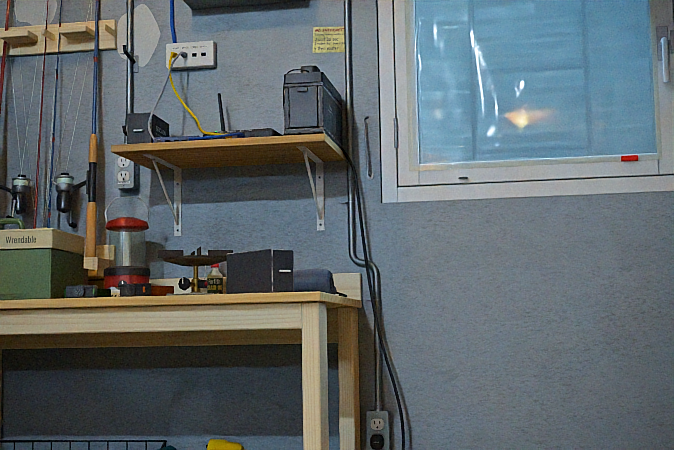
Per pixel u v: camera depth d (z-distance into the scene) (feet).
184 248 9.272
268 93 9.284
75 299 7.488
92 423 9.255
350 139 9.050
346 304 8.188
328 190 9.094
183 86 9.434
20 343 9.286
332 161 9.115
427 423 8.734
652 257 8.551
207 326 7.395
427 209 8.923
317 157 8.875
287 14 9.330
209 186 9.291
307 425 7.194
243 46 9.372
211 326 7.389
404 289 8.886
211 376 9.107
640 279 8.550
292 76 8.283
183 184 9.337
